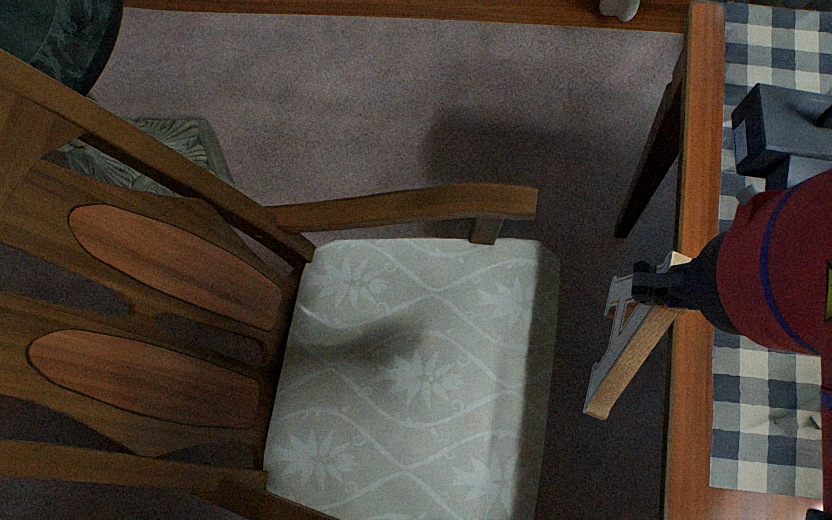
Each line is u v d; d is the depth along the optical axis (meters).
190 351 0.763
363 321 0.971
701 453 0.676
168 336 0.724
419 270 0.997
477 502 0.912
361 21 1.664
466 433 0.928
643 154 1.152
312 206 0.893
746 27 0.796
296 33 1.659
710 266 0.372
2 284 1.509
